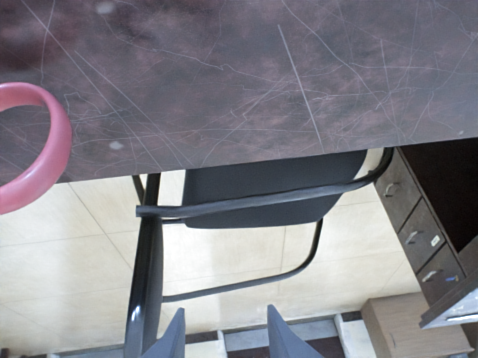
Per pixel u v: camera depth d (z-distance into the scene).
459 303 1.244
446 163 1.500
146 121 0.246
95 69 0.209
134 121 0.244
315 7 0.196
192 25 0.195
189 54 0.209
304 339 4.123
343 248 2.671
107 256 2.299
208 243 2.332
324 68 0.229
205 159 0.285
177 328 0.204
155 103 0.234
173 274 2.655
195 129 0.258
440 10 0.207
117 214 1.932
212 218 1.204
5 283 2.423
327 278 3.143
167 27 0.194
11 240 2.004
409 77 0.244
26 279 2.415
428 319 1.444
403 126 0.284
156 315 0.784
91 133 0.248
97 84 0.217
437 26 0.215
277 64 0.222
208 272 2.707
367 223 2.394
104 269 2.443
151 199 0.803
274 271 2.858
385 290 3.644
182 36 0.199
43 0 0.175
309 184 1.107
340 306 3.900
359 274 3.166
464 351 3.463
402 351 3.479
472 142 1.557
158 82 0.222
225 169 1.005
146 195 0.810
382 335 3.580
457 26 0.217
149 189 0.817
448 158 1.513
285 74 0.229
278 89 0.238
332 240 2.535
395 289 3.660
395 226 1.707
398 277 3.369
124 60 0.207
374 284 3.444
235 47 0.209
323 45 0.215
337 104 0.256
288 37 0.208
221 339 3.984
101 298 2.850
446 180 1.455
